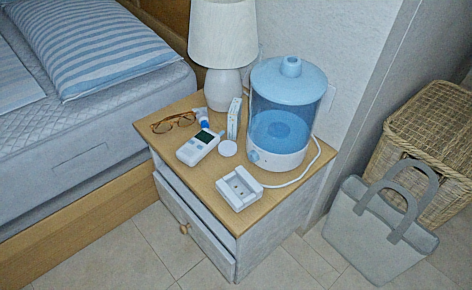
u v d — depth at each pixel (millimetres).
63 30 934
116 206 1157
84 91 852
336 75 737
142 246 1215
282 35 805
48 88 949
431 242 920
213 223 921
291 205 886
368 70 666
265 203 728
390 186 821
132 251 1200
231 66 770
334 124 819
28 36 985
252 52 787
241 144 855
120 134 971
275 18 795
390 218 1012
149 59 942
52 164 861
